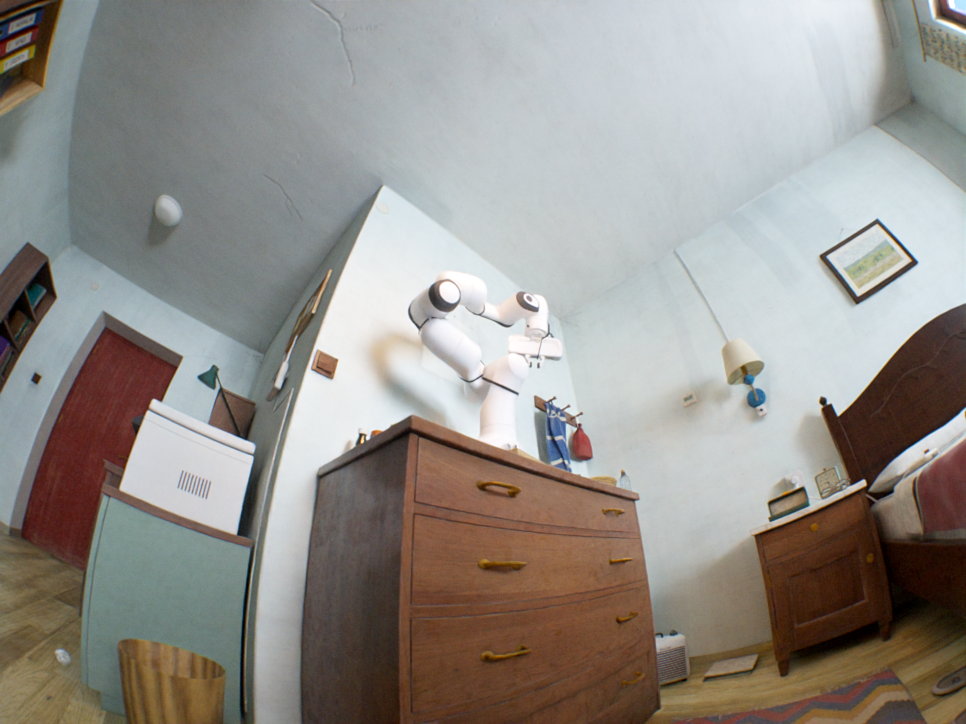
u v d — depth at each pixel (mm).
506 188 1892
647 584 996
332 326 1169
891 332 986
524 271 2385
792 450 1217
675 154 1681
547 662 555
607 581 844
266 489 812
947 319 704
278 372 1260
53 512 1016
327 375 1056
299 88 1306
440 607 485
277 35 1051
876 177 1157
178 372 2245
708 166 1717
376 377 1217
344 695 410
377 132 1574
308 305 1596
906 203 979
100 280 1814
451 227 2088
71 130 908
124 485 591
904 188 990
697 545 1348
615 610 802
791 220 1603
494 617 542
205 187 1628
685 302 2004
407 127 1571
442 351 1060
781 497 991
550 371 2248
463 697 401
